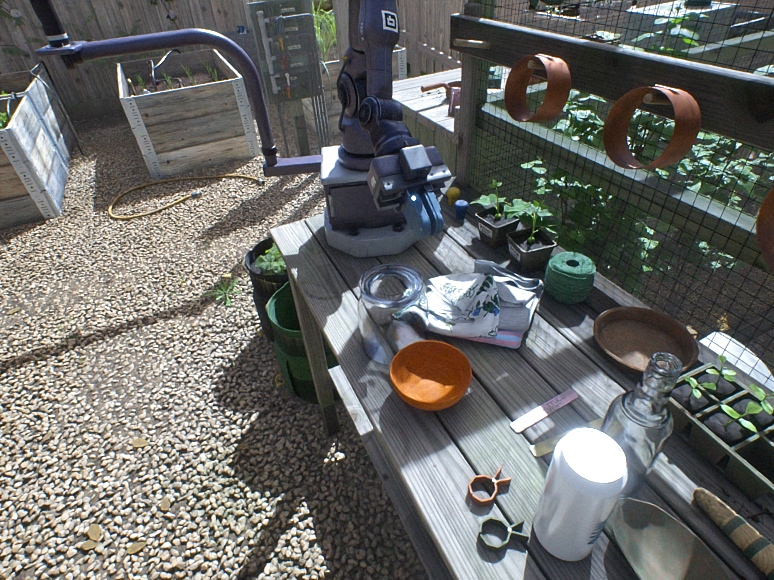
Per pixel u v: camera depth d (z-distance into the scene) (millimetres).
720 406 599
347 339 803
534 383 704
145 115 3070
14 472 1537
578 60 743
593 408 663
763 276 1916
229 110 3279
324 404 1455
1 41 3987
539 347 761
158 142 3192
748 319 1694
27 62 4135
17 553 1345
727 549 512
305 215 2768
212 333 2024
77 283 2357
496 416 662
